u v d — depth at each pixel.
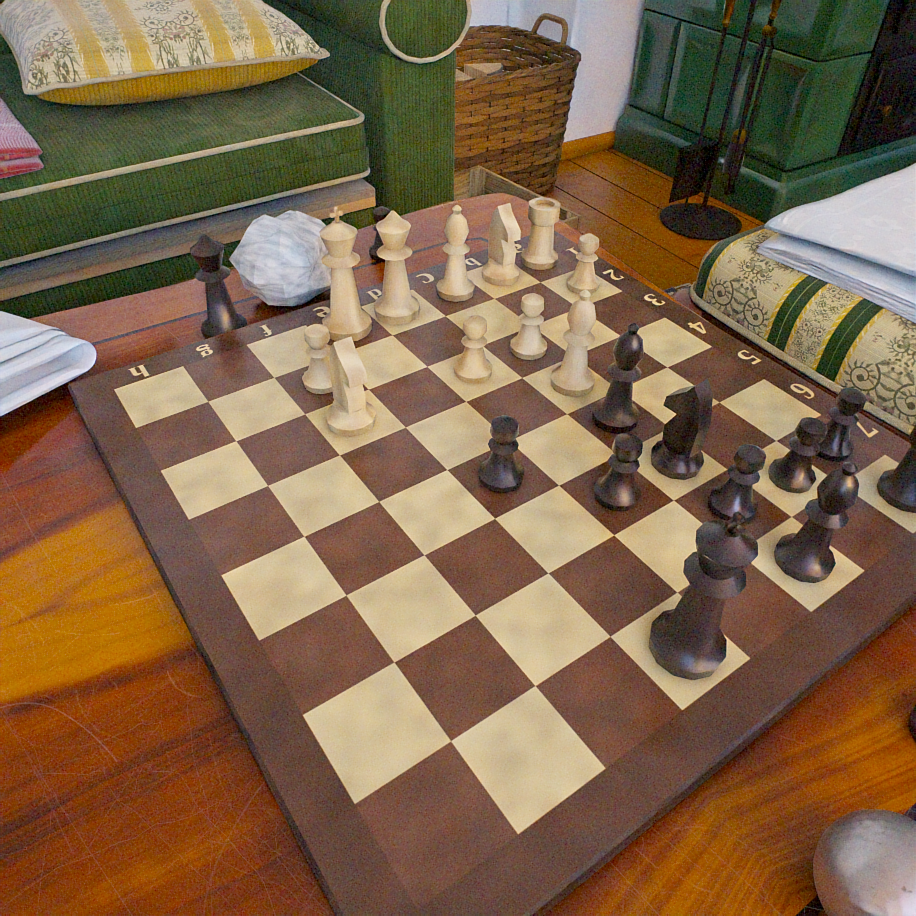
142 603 0.334
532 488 0.370
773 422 0.411
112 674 0.308
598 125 2.113
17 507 0.375
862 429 0.408
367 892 0.236
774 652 0.303
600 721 0.280
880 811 0.239
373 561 0.334
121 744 0.286
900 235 0.692
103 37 0.946
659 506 0.363
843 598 0.324
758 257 0.732
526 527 0.351
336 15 1.072
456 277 0.491
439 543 0.343
